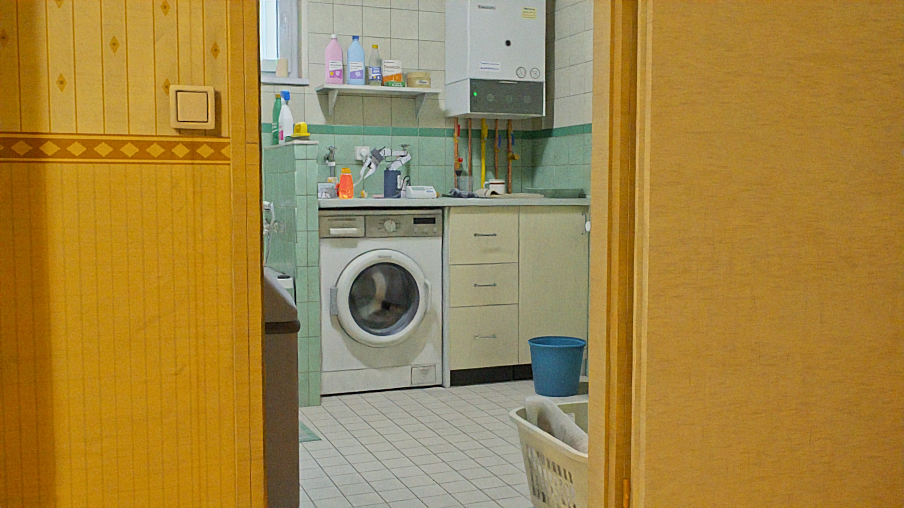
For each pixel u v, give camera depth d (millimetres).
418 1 4729
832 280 2107
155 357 1672
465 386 4306
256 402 1738
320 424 3611
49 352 1602
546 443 2511
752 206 2039
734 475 2078
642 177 1996
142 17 1623
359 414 3771
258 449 1746
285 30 4508
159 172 1652
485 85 4582
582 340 4210
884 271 2141
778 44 2027
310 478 2942
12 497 1595
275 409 2185
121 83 1617
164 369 1679
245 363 1725
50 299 1596
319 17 4533
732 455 2073
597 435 2134
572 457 2320
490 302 4296
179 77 1654
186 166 1670
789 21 2029
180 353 1689
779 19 2023
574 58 4570
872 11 2082
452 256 4204
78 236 1607
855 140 2095
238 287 1710
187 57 1657
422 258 4204
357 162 4660
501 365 4342
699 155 1997
